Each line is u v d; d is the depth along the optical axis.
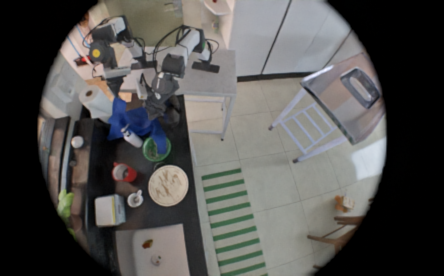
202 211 1.491
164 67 0.538
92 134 0.692
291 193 1.585
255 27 1.388
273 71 2.020
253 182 1.623
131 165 0.768
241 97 2.067
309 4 1.182
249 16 1.277
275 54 1.743
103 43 0.465
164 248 0.769
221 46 1.621
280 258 1.324
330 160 1.748
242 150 1.763
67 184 0.589
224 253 1.338
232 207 1.511
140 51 0.909
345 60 1.242
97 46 0.436
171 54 0.552
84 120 0.719
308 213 1.501
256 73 2.009
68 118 0.671
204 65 1.024
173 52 0.551
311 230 1.431
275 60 1.835
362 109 1.030
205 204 1.518
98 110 0.707
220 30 1.746
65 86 0.615
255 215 1.490
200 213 1.482
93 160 0.678
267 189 1.597
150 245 0.743
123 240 0.693
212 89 1.003
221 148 1.764
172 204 0.686
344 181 1.644
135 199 0.695
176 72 0.542
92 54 0.442
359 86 1.339
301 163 1.723
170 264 0.736
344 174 1.679
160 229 0.803
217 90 1.002
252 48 1.621
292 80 2.238
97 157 0.713
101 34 0.471
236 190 1.578
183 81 1.022
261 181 1.629
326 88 1.088
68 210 0.472
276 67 1.954
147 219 0.670
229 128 1.872
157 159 0.742
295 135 1.866
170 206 0.699
